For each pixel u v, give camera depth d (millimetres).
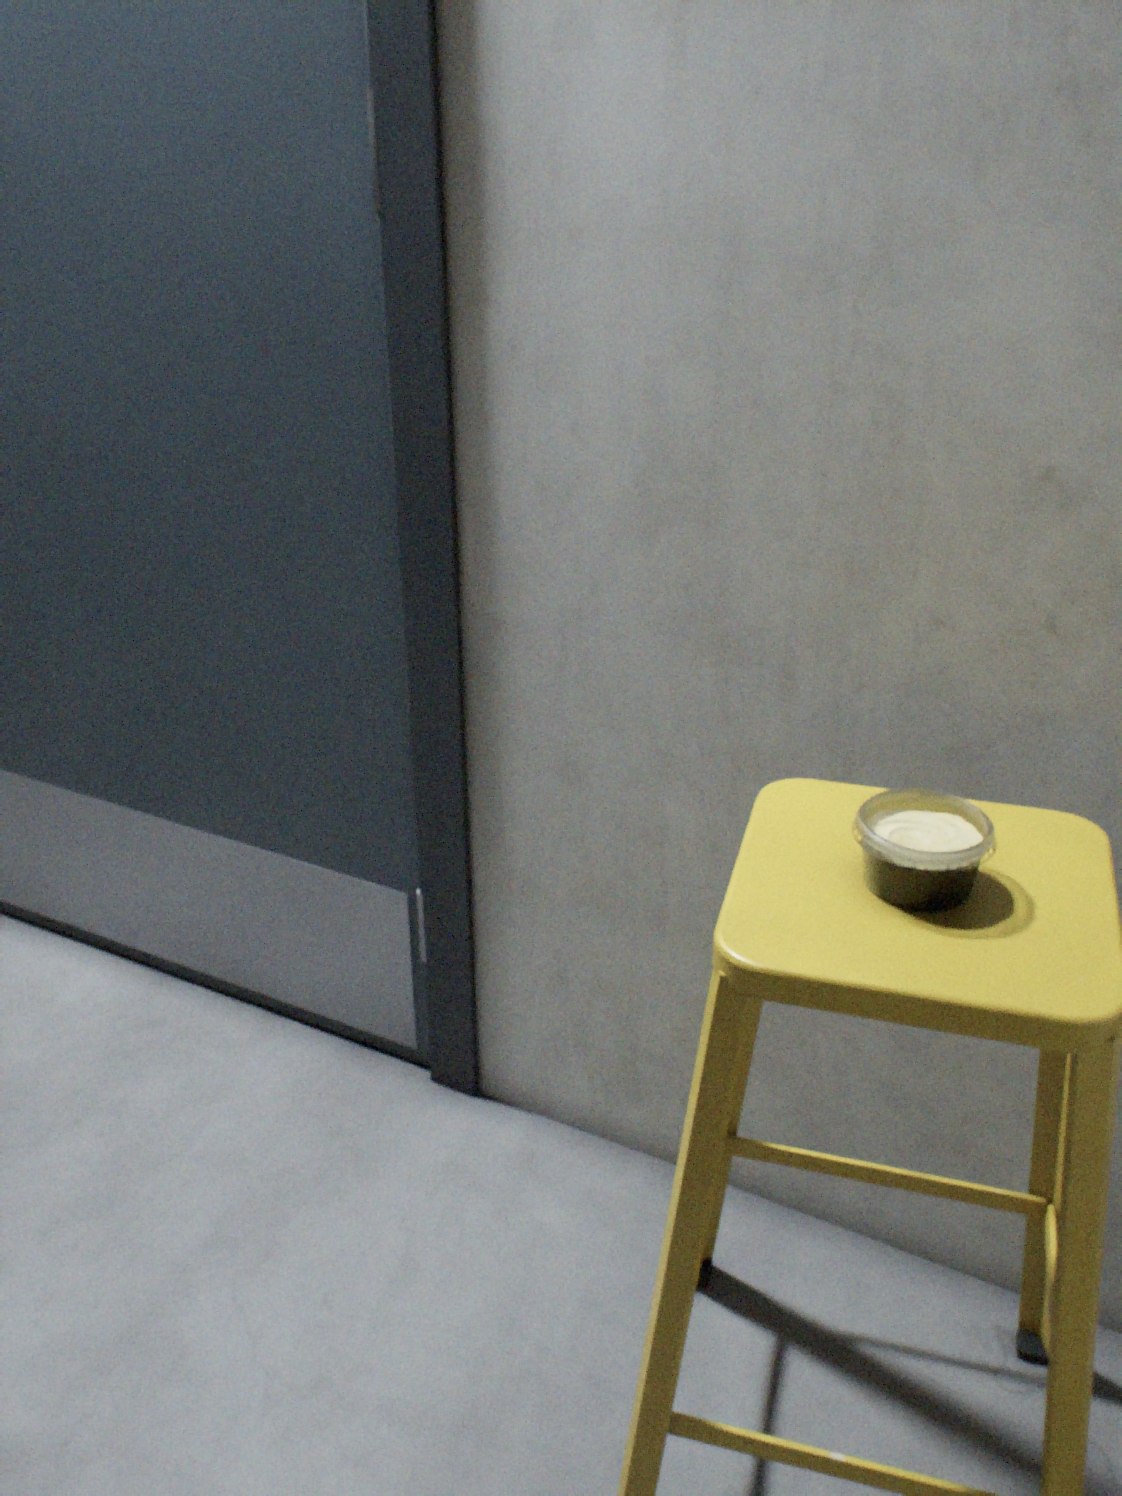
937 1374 1407
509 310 1286
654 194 1177
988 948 948
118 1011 1917
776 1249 1546
